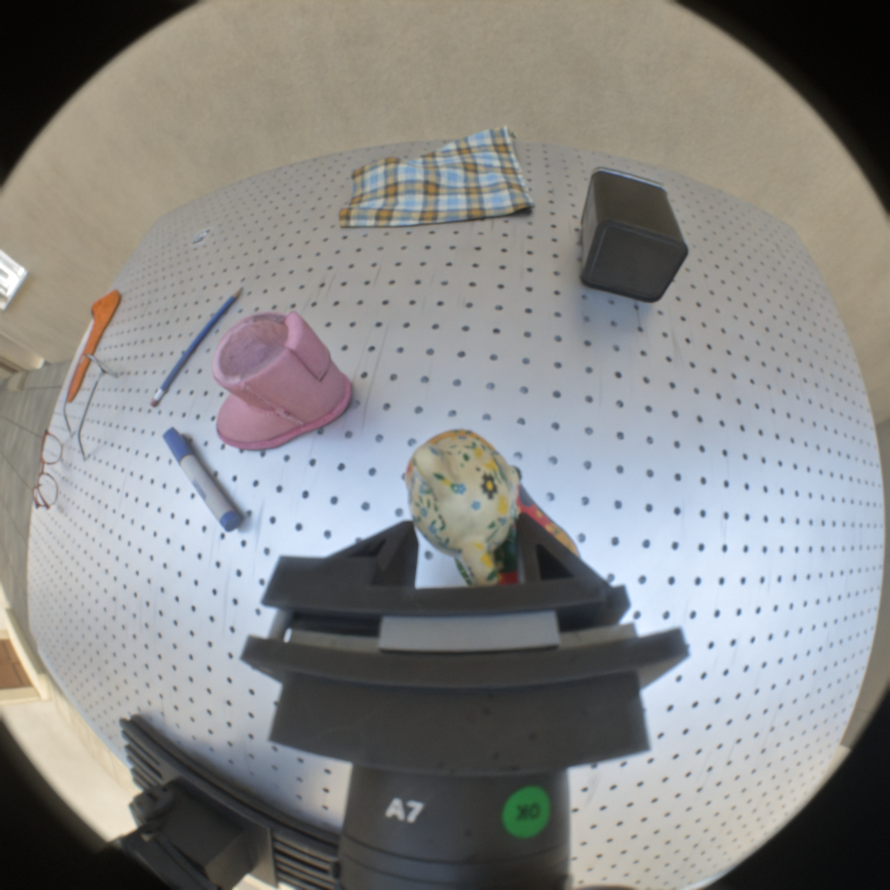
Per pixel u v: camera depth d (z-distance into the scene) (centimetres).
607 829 12.6
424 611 6.8
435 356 25.3
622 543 19.8
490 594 6.9
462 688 5.4
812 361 20.3
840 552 15.0
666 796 12.7
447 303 26.6
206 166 49.4
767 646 15.1
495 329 25.5
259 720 19.1
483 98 37.1
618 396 22.5
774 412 20.2
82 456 30.0
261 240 34.0
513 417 23.2
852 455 16.8
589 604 6.4
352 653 6.2
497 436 22.9
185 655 21.2
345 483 23.5
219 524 24.0
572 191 29.6
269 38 21.0
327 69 30.9
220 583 22.6
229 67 24.9
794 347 21.1
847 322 43.8
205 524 24.2
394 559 9.8
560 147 33.2
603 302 24.9
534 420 22.9
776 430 19.6
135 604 23.1
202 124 37.0
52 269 67.9
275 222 34.8
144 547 24.6
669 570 18.7
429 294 27.1
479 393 24.0
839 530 15.6
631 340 23.6
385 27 22.8
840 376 19.1
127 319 36.1
